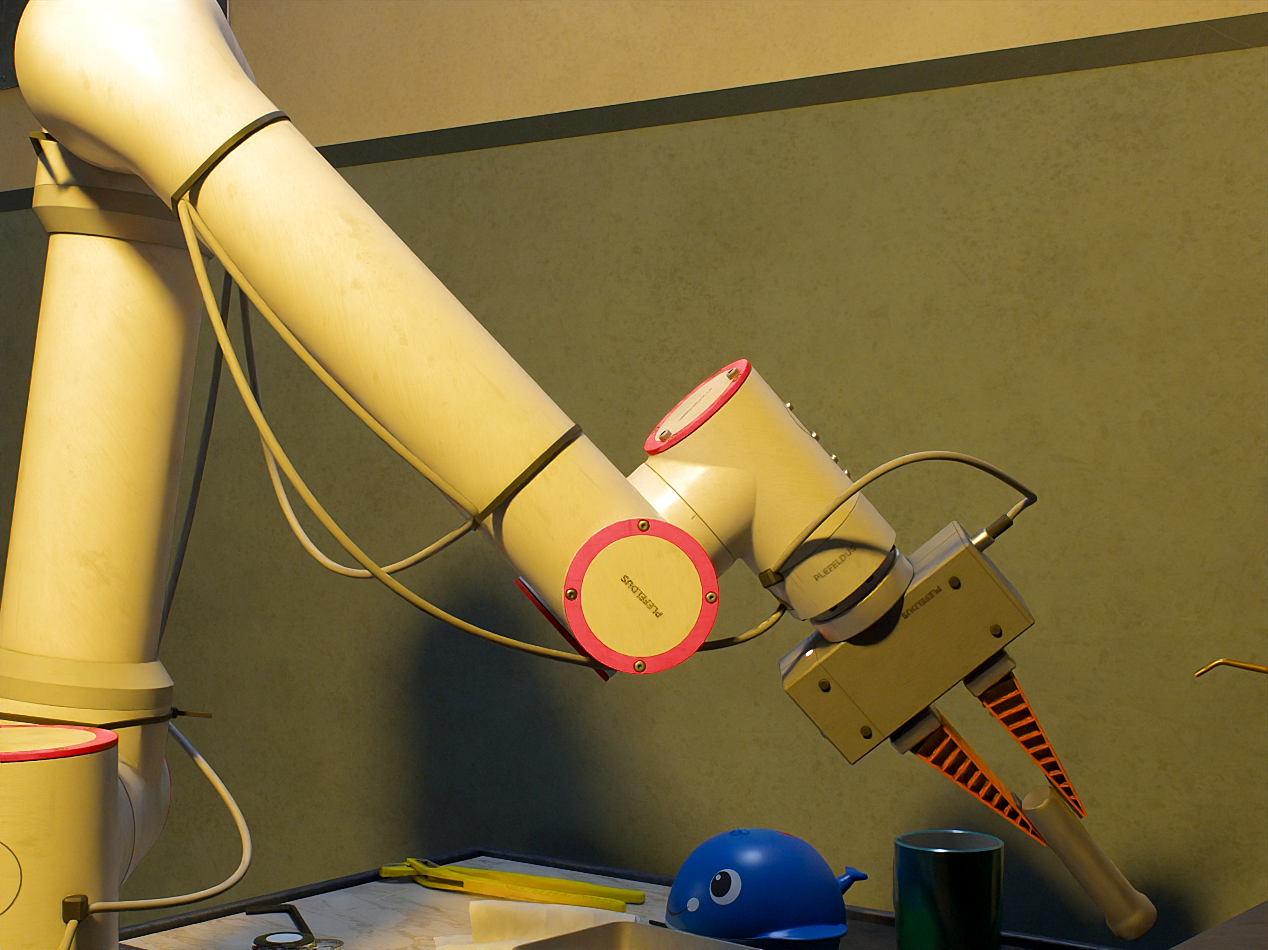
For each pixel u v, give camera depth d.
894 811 1.628
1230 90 1.452
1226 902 1.456
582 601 0.986
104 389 1.100
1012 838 1.562
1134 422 1.499
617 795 1.807
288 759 2.078
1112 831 1.511
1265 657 1.437
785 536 1.113
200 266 0.962
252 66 2.109
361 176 2.008
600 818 1.819
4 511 2.385
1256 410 1.441
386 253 0.993
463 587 1.923
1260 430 1.439
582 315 1.830
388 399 0.992
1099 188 1.515
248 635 2.116
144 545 1.119
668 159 1.769
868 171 1.641
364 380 0.993
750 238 1.715
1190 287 1.471
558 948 1.366
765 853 1.405
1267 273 1.435
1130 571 1.501
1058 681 1.538
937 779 1.603
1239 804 1.449
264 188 0.977
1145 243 1.493
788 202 1.690
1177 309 1.477
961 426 1.589
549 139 1.854
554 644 1.853
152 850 2.215
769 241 1.702
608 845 1.814
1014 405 1.560
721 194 1.733
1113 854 1.510
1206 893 1.465
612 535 0.988
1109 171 1.510
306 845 2.061
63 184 1.096
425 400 0.987
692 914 1.399
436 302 0.997
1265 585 1.437
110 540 1.104
